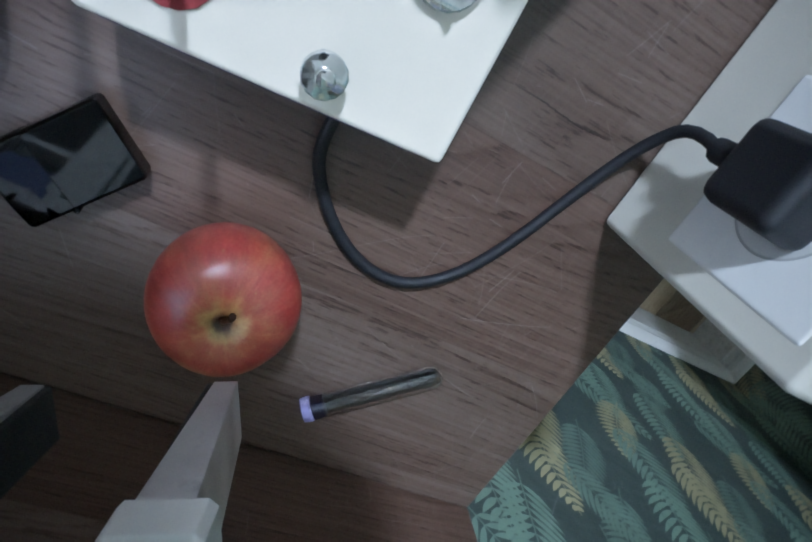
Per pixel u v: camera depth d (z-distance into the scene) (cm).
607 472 65.1
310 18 19.6
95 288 29.5
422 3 19.9
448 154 28.7
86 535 26.3
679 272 25.9
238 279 24.1
